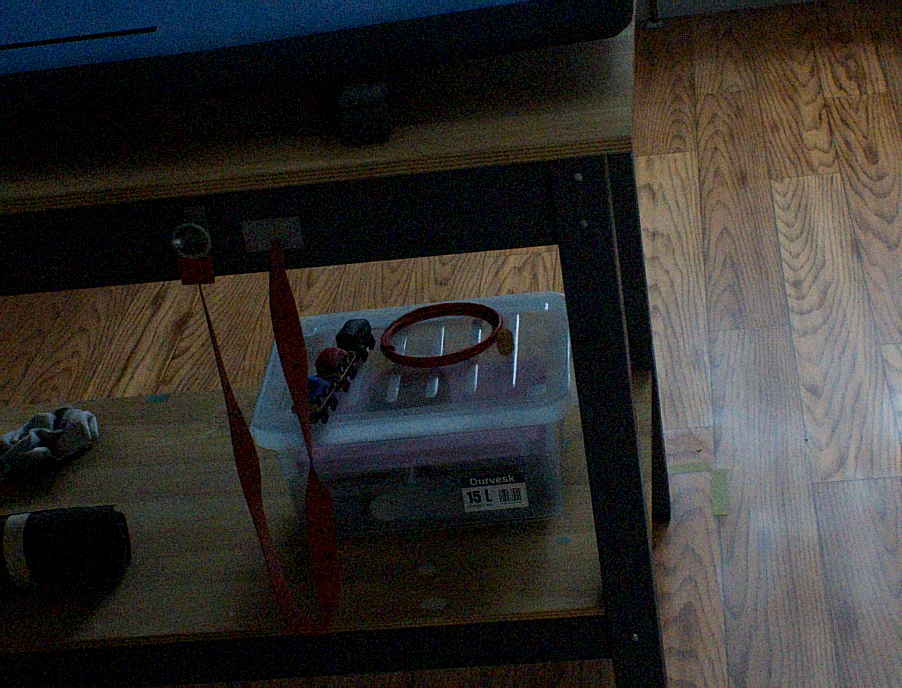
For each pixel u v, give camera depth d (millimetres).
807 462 2772
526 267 3484
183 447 2579
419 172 1864
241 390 2699
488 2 1905
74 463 2583
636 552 2080
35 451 2546
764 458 2798
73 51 1955
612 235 1911
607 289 1937
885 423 2835
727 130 3918
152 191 1900
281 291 1977
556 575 2189
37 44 2007
